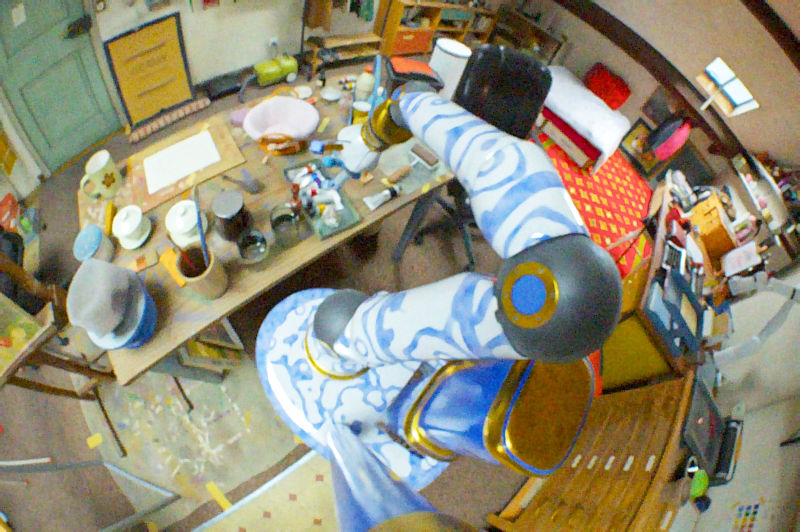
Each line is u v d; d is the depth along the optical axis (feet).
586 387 0.804
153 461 2.637
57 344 2.633
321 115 3.330
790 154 3.189
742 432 1.838
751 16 1.675
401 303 0.949
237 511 2.756
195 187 1.434
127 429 2.690
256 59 6.935
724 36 3.094
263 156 2.805
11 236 1.592
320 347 1.466
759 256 3.748
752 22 1.780
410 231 4.630
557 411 0.741
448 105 0.985
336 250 5.261
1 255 0.686
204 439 3.153
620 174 10.460
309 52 8.037
